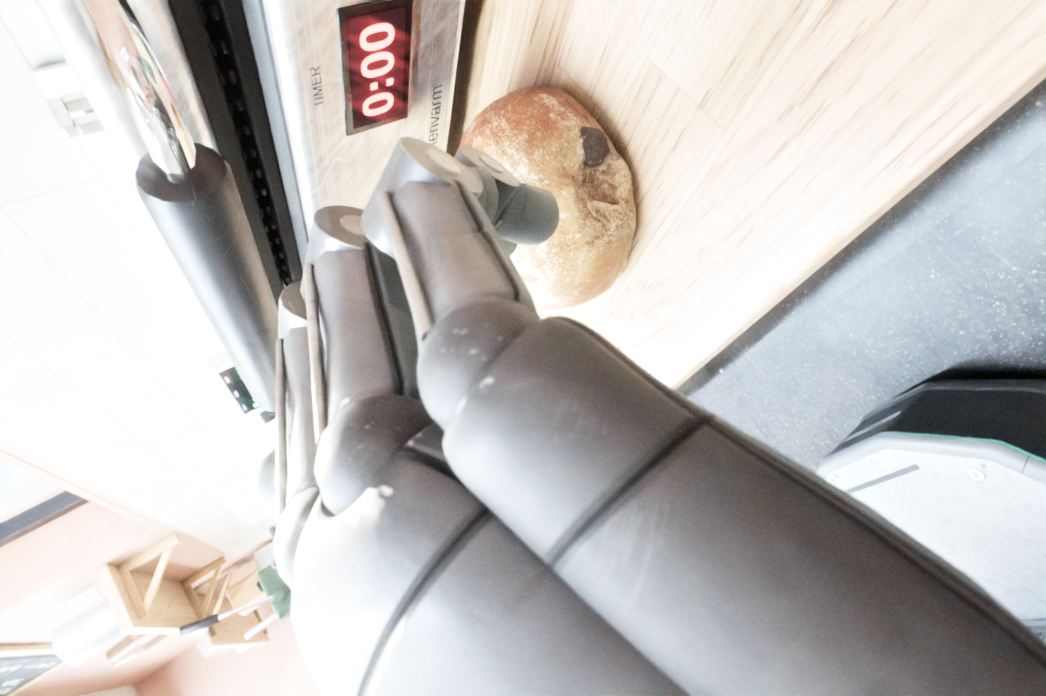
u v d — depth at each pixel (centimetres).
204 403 114.9
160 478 129.5
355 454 6.9
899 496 92.7
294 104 22.5
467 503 6.2
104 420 98.9
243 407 107.8
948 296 95.9
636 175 22.8
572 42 22.3
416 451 6.7
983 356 95.7
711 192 20.2
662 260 23.8
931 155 14.3
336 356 8.6
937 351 101.5
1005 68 12.4
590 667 5.4
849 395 120.7
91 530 148.7
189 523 163.0
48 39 49.7
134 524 151.5
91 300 75.9
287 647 328.6
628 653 5.4
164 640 266.1
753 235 19.6
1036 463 74.1
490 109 23.3
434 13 23.0
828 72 15.3
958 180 87.2
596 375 5.4
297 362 11.5
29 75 51.0
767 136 17.5
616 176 22.4
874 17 13.9
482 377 5.5
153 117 13.9
